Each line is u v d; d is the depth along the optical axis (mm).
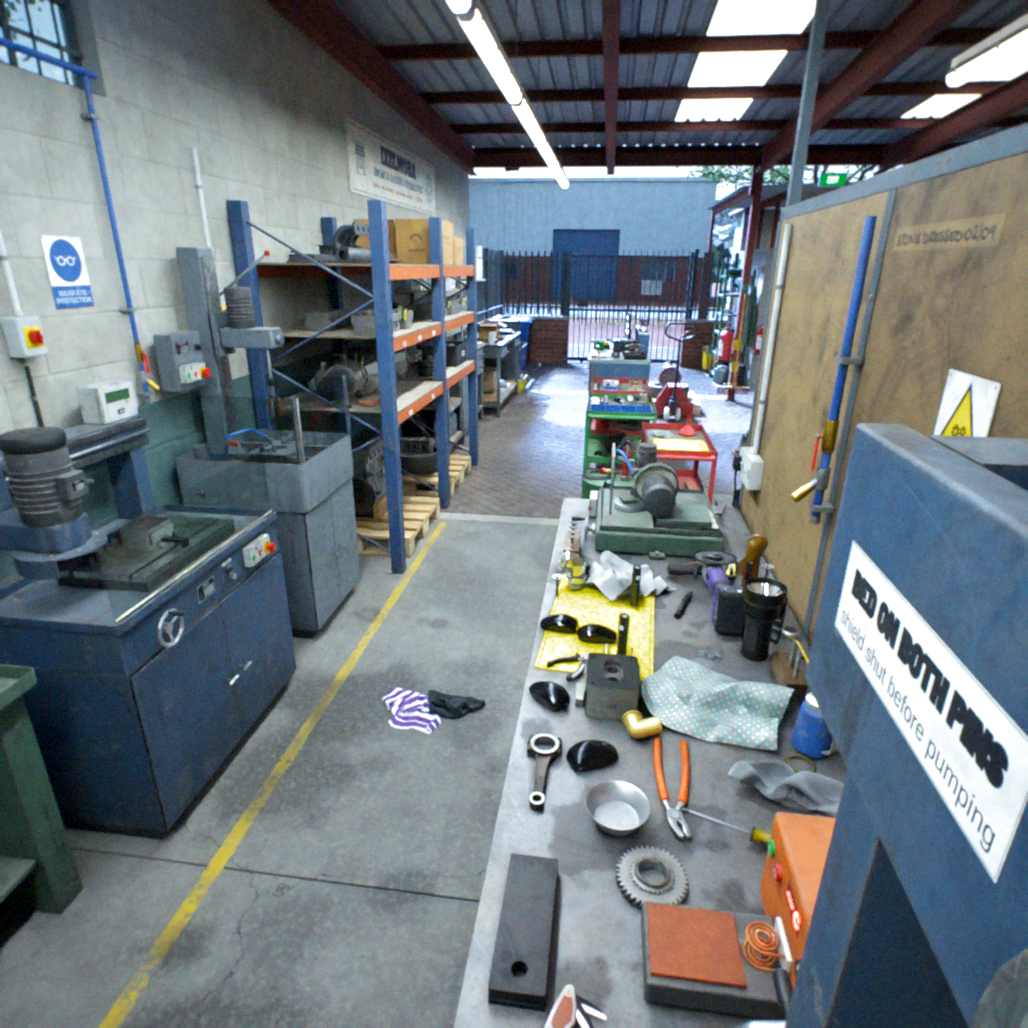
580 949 917
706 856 1065
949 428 1061
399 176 6071
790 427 1975
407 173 6296
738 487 5760
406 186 6290
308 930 1885
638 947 921
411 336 3975
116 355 2719
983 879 211
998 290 956
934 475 258
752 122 7331
